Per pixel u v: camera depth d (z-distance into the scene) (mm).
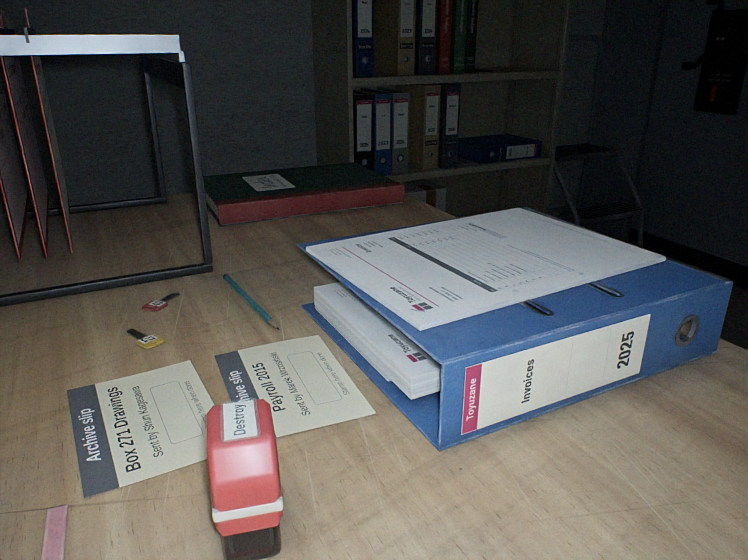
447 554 354
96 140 2217
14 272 773
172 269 749
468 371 425
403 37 2286
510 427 468
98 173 2258
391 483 410
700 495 399
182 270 753
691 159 2742
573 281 535
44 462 431
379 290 518
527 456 436
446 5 2308
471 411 441
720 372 543
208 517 382
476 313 483
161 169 1063
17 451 442
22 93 815
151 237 904
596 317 478
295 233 921
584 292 524
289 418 477
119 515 383
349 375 539
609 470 422
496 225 691
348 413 485
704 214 2731
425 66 2366
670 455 437
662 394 510
